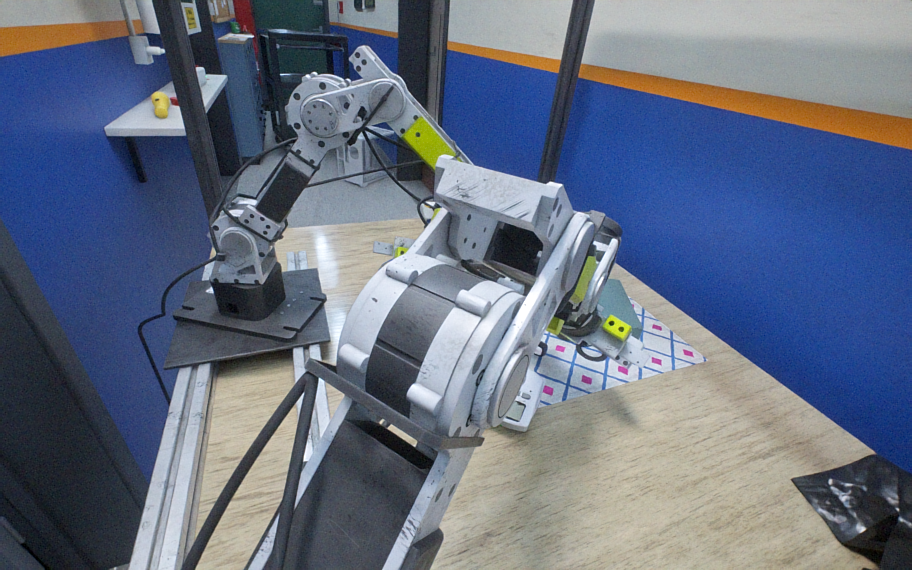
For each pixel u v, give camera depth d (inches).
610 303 31.26
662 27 37.88
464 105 81.78
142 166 45.81
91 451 31.15
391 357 6.59
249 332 24.63
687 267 38.46
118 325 36.73
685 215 38.00
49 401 27.88
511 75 63.73
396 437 8.68
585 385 25.90
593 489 19.97
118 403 34.93
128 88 46.37
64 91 32.72
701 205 36.37
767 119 30.54
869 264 26.03
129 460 34.57
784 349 31.36
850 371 27.63
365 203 120.98
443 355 6.25
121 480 33.66
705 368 28.29
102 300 34.47
